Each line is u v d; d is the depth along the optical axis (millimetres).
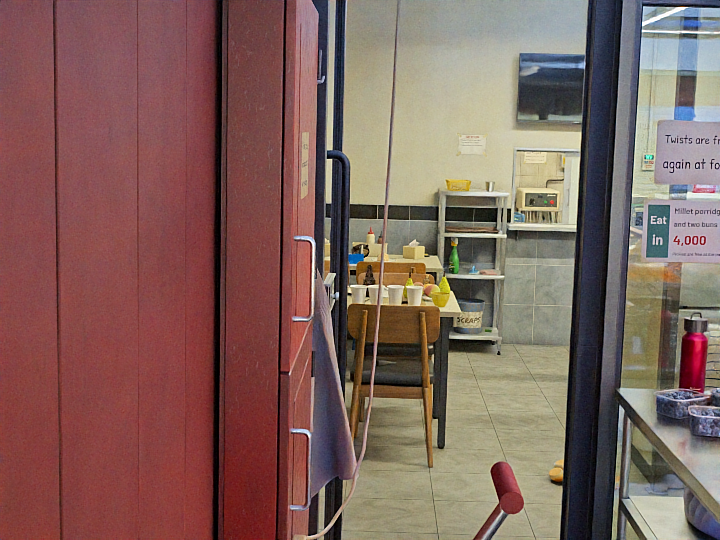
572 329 3668
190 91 1513
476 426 5998
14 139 796
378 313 2259
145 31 1218
